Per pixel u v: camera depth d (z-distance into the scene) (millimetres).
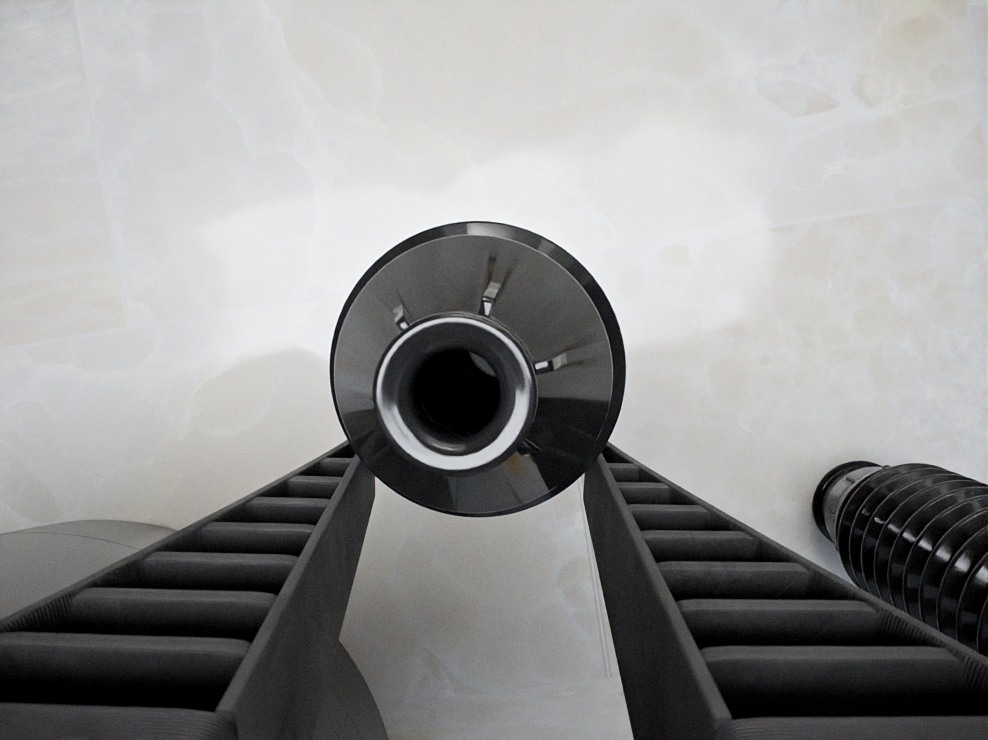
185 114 264
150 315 270
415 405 82
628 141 257
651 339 262
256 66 261
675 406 264
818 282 258
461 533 271
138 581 86
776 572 87
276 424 271
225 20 260
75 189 268
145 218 268
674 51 254
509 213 261
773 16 251
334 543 100
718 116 255
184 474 275
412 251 103
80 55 264
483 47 257
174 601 77
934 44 249
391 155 261
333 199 264
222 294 268
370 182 262
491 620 273
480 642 274
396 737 279
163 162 266
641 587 88
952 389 258
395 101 260
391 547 273
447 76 258
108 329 272
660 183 258
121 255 269
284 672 75
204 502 275
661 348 262
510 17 255
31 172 268
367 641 276
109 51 263
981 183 252
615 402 112
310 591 86
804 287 258
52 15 263
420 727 278
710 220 258
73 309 272
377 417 79
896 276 256
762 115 254
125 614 77
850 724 59
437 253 101
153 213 267
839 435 262
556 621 272
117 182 267
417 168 261
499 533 270
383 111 260
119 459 275
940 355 257
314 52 260
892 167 253
